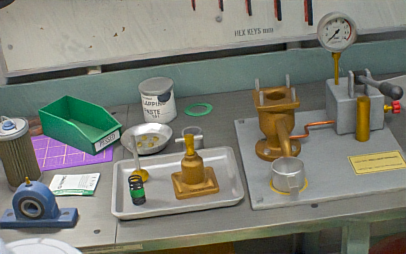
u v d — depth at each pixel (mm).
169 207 1243
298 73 1716
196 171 1301
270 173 1337
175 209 1252
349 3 1607
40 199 1236
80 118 1643
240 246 2105
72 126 1501
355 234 1279
